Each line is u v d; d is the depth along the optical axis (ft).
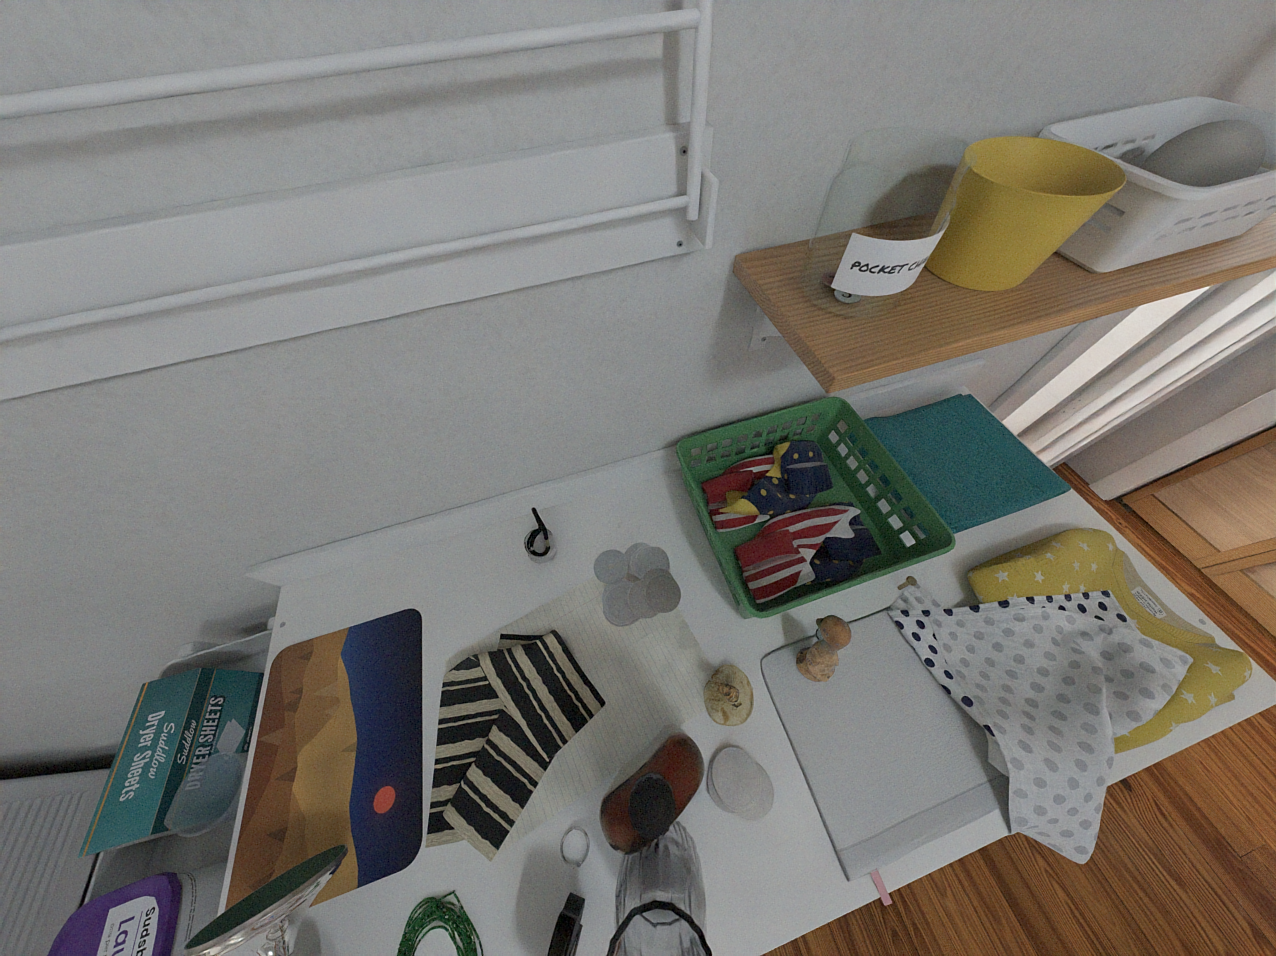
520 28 0.696
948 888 3.251
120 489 1.204
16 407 0.936
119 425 1.045
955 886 3.256
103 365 0.872
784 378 1.806
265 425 1.179
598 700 1.548
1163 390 3.955
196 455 1.190
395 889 1.285
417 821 1.372
